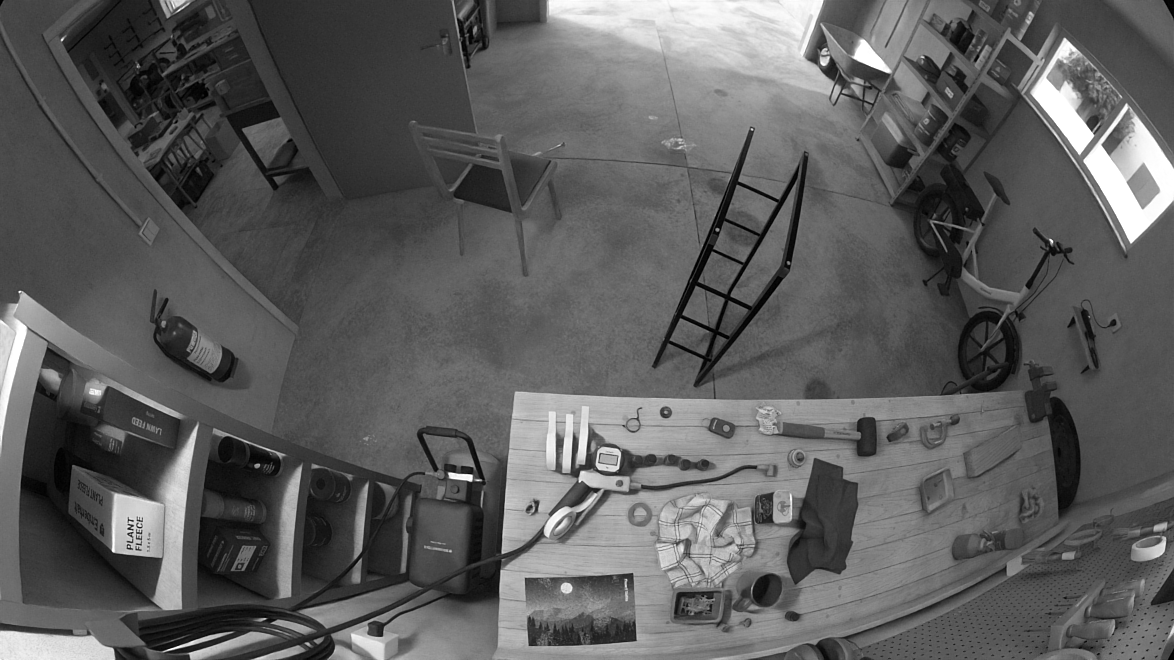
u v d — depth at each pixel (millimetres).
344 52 1470
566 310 2091
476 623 1014
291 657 353
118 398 353
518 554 816
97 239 635
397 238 2278
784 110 3008
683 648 721
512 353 1986
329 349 1965
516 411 956
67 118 360
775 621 738
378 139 2030
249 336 1588
